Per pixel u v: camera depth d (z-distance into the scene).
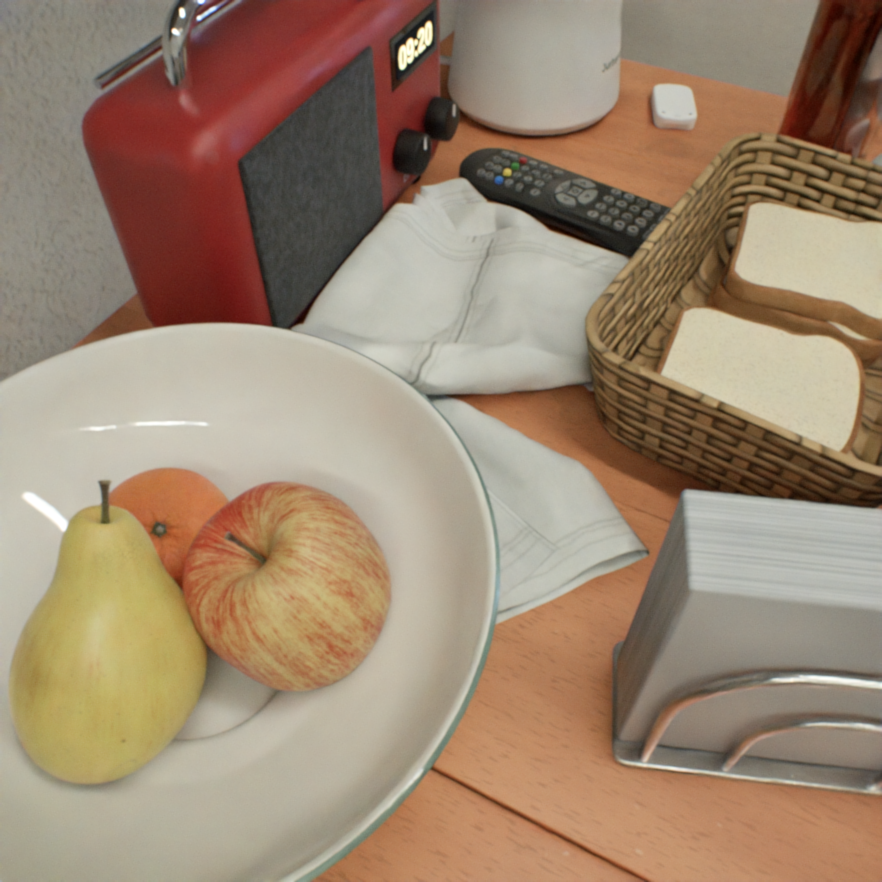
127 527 0.268
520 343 0.426
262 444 0.377
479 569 0.290
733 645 0.249
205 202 0.363
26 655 0.266
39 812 0.275
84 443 0.365
